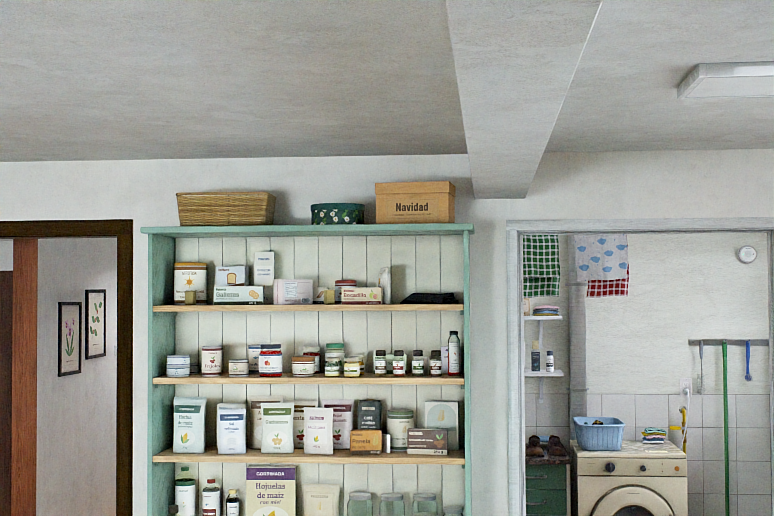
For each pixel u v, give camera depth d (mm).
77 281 6826
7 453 6221
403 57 2461
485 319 4148
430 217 3913
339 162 4222
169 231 3929
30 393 6160
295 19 2116
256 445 4102
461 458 3840
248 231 3902
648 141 3857
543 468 6019
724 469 6491
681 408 6522
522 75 1798
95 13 2063
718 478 6493
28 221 4322
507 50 1612
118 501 4247
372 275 4172
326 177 4225
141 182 4295
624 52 2424
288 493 4105
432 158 4188
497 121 2278
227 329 4219
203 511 4128
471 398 4144
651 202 4104
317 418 3961
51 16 2084
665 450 6010
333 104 3067
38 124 3397
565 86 1896
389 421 4039
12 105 3056
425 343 4144
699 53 2439
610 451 5983
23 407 6161
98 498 7161
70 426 6692
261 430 4103
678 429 6449
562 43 1569
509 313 4128
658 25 2181
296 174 4237
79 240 6865
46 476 6325
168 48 2359
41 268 6278
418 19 2121
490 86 1892
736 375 6502
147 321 4274
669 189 4099
